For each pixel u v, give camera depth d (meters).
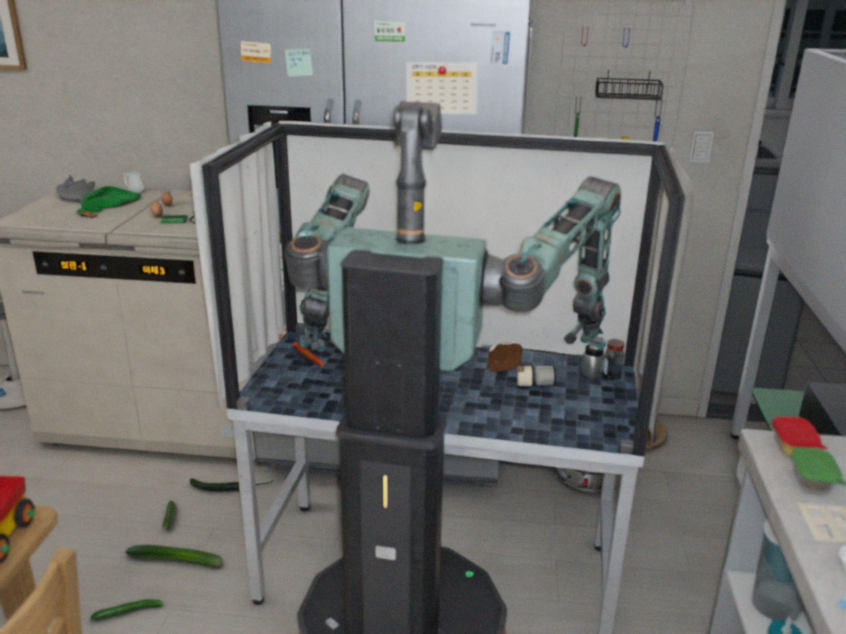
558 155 2.284
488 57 2.316
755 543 1.968
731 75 2.962
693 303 3.352
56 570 1.482
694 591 2.590
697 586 2.610
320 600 2.182
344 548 1.898
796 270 2.727
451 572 2.288
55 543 2.742
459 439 2.100
